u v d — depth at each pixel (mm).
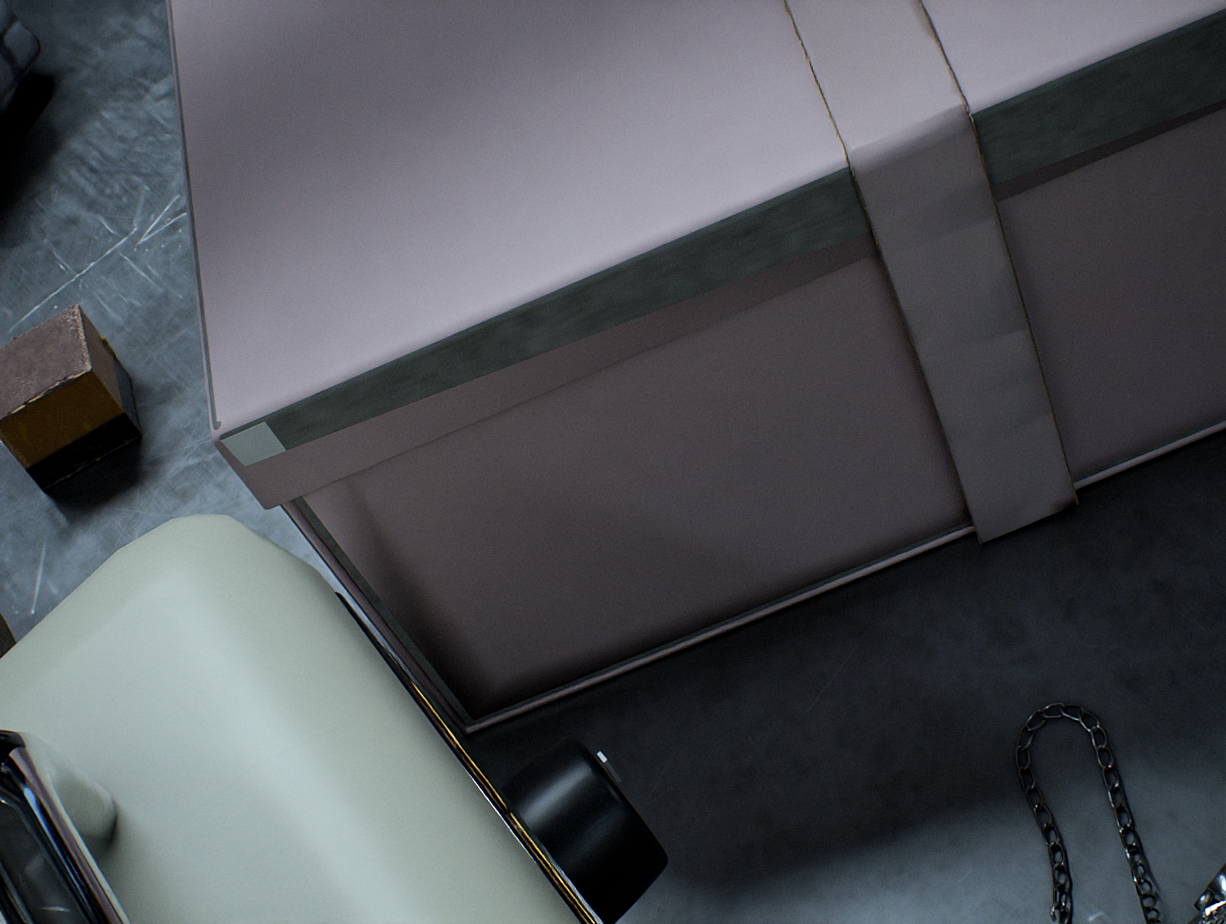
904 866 418
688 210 363
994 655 433
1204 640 420
